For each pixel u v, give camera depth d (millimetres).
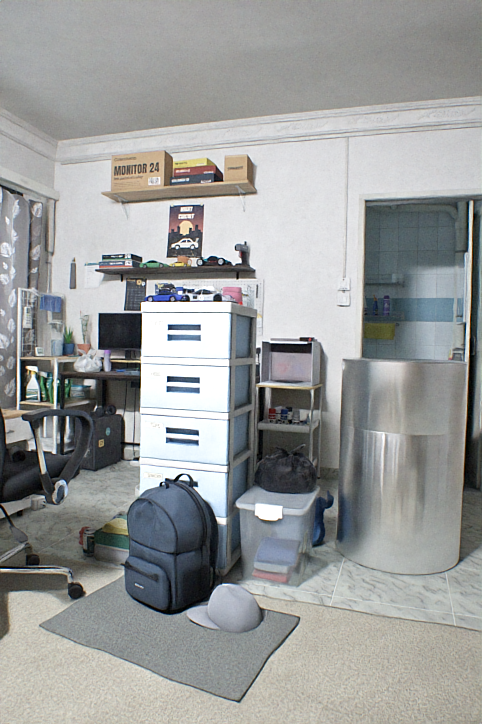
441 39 2717
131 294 4258
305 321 3839
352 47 2832
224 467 2112
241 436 2363
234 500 2296
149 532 1854
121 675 1482
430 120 3520
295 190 3838
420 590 2066
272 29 2687
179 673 1488
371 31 2674
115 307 4307
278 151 3870
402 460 2196
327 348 3795
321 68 3070
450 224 5375
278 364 3779
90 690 1410
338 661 1576
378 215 5590
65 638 1662
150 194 4038
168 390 2201
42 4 2490
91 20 2626
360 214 3692
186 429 2201
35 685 1419
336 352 3777
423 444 2184
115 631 1705
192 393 2164
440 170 3535
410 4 2437
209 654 1592
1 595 1928
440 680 1481
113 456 4073
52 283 4487
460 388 2248
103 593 1962
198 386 2139
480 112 3413
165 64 3063
